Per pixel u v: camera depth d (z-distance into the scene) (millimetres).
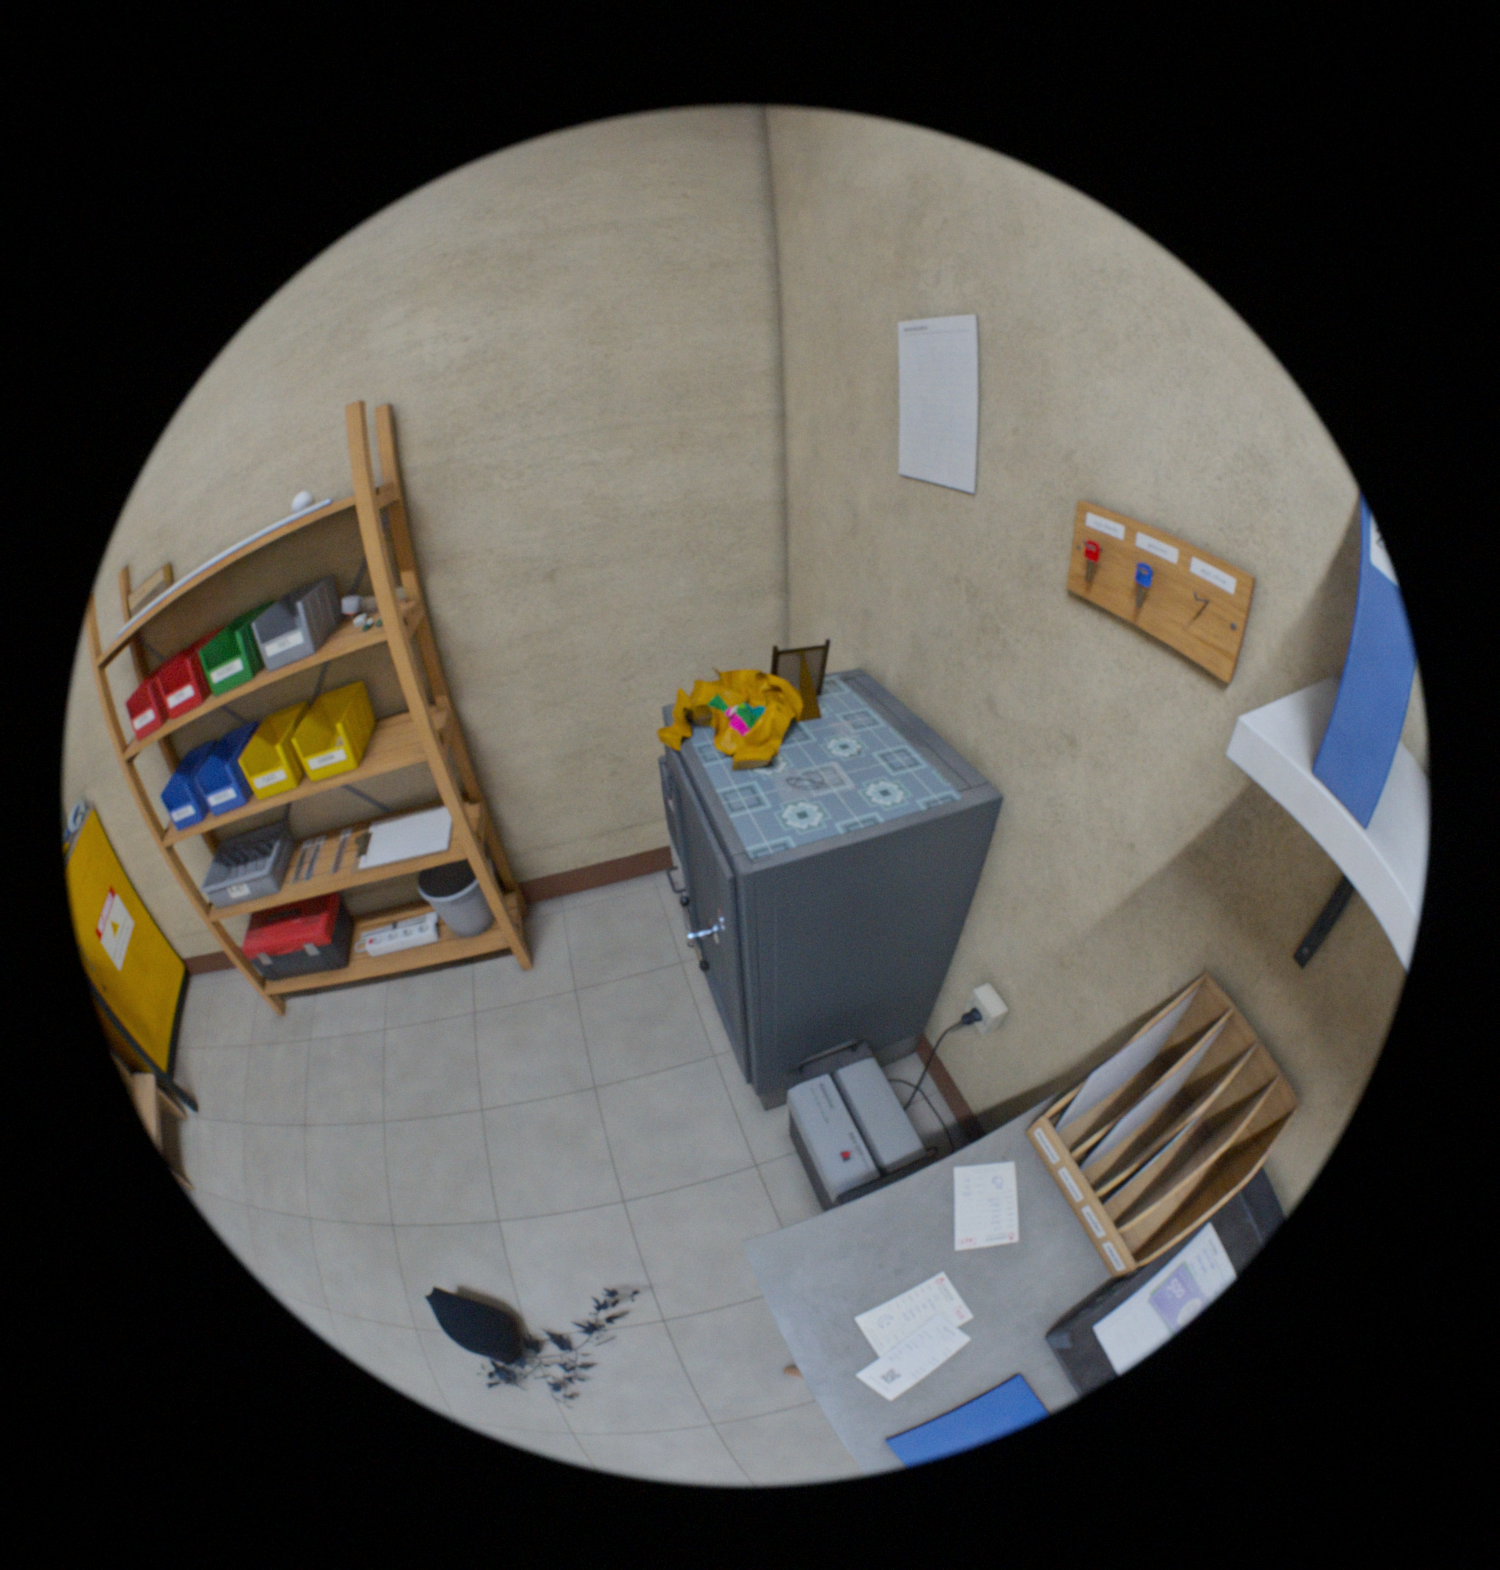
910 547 944
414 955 1514
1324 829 164
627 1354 760
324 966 1417
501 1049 1424
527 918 1820
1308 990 342
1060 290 400
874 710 1094
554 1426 526
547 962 1676
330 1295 660
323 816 1409
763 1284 433
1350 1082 229
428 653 1254
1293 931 373
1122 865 646
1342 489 184
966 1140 1172
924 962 1092
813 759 965
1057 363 482
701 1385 698
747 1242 475
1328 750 158
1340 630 263
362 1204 960
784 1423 595
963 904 1016
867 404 907
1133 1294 313
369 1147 1112
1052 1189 474
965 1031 1128
